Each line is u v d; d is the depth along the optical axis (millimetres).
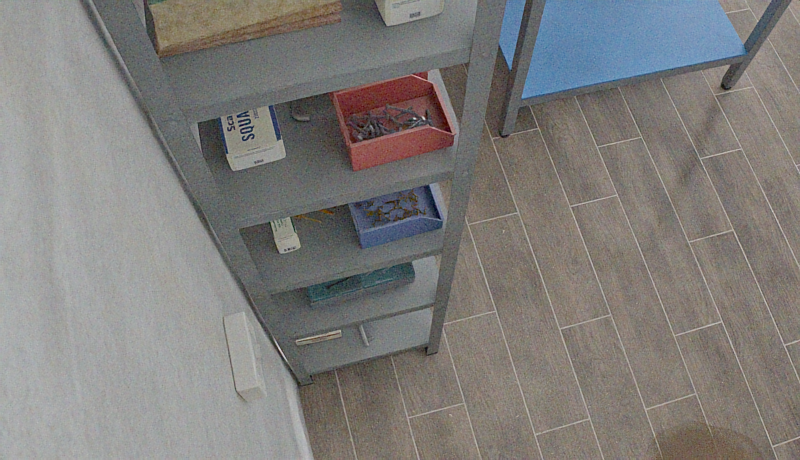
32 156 453
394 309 1759
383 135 1171
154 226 774
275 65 872
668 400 2145
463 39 883
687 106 2569
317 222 1481
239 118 1142
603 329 2241
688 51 2387
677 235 2364
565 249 2352
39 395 380
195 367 809
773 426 2101
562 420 2130
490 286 2306
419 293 1774
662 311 2260
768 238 2354
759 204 2406
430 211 1483
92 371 472
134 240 670
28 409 364
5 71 434
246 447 1014
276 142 1127
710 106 2569
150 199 784
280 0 884
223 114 875
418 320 2131
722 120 2544
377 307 1762
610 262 2331
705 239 2357
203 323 937
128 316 594
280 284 1428
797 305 2255
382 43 882
